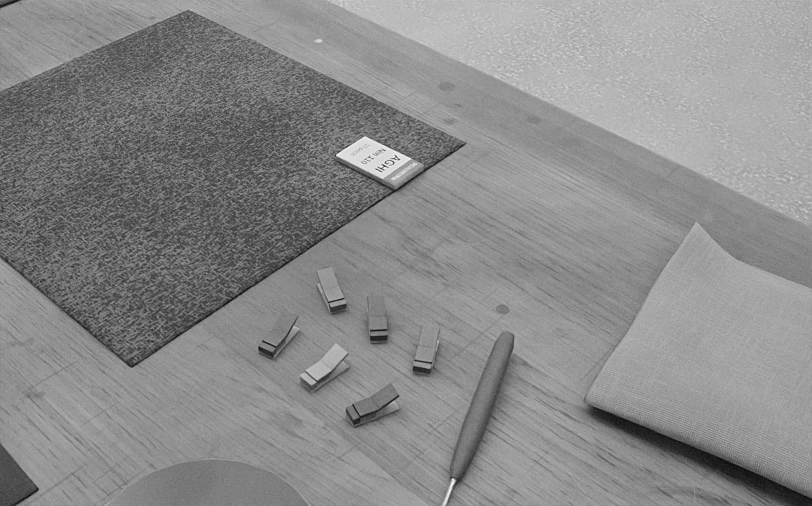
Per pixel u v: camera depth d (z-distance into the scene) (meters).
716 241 0.624
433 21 2.737
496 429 0.499
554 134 0.717
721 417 0.478
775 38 2.728
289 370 0.527
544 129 0.722
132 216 0.626
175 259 0.594
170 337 0.542
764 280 0.587
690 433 0.477
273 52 0.801
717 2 2.900
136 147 0.688
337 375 0.525
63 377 0.518
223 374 0.523
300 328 0.553
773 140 2.307
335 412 0.505
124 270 0.585
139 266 0.588
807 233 0.633
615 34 2.709
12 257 0.591
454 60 0.800
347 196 0.649
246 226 0.621
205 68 0.778
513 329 0.556
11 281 0.576
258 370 0.526
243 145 0.693
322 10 0.866
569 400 0.515
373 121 0.721
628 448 0.491
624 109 2.395
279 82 0.763
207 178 0.661
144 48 0.802
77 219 0.622
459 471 0.469
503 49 2.618
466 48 2.617
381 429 0.497
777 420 0.478
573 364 0.536
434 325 0.557
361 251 0.607
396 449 0.487
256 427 0.496
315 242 0.610
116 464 0.474
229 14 0.857
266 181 0.659
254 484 0.446
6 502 0.452
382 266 0.596
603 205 0.651
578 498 0.466
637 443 0.494
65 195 0.642
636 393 0.495
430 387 0.520
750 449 0.466
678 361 0.512
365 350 0.541
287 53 0.803
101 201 0.638
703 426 0.477
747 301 0.572
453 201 0.650
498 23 2.739
